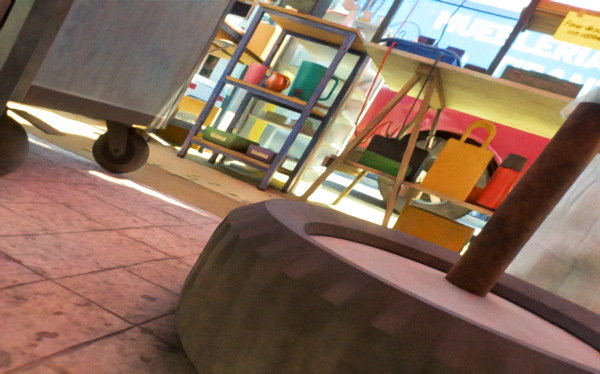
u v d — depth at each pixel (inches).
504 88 65.34
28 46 16.31
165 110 44.39
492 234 19.13
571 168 18.40
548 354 11.70
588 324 22.16
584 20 61.90
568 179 18.51
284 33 84.49
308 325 12.58
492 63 64.35
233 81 75.87
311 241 14.80
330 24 71.43
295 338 12.62
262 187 73.22
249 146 75.71
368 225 26.95
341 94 80.79
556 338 18.64
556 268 29.15
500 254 18.94
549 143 19.12
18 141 26.92
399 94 69.68
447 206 133.06
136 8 31.05
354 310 12.04
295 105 72.61
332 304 12.26
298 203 23.76
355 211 97.93
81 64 28.95
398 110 137.46
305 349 12.47
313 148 82.46
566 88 64.43
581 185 29.97
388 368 11.27
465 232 71.37
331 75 71.64
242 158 74.42
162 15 34.54
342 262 13.50
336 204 93.91
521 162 68.94
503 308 19.31
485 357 11.20
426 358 11.11
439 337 11.48
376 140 82.32
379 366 11.34
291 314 12.69
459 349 11.28
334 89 79.49
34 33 16.24
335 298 12.39
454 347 11.31
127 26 31.22
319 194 107.07
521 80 66.17
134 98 37.53
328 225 24.00
